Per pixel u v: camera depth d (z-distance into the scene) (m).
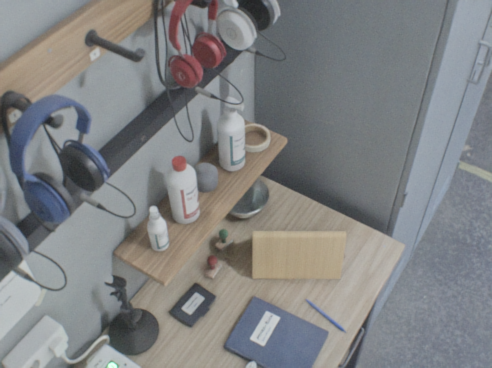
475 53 1.803
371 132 1.623
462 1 1.282
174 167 1.380
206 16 1.387
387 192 1.740
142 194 1.467
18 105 0.926
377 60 1.458
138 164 1.396
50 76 1.003
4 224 0.913
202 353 1.526
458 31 1.389
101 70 1.147
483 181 3.114
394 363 2.463
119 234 1.450
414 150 1.581
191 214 1.482
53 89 1.022
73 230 1.281
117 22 1.093
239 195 1.571
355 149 1.699
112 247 1.447
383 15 1.367
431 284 2.709
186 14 1.314
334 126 1.686
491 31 1.927
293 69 1.632
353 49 1.477
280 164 1.932
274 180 2.005
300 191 1.965
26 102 0.932
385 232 1.864
